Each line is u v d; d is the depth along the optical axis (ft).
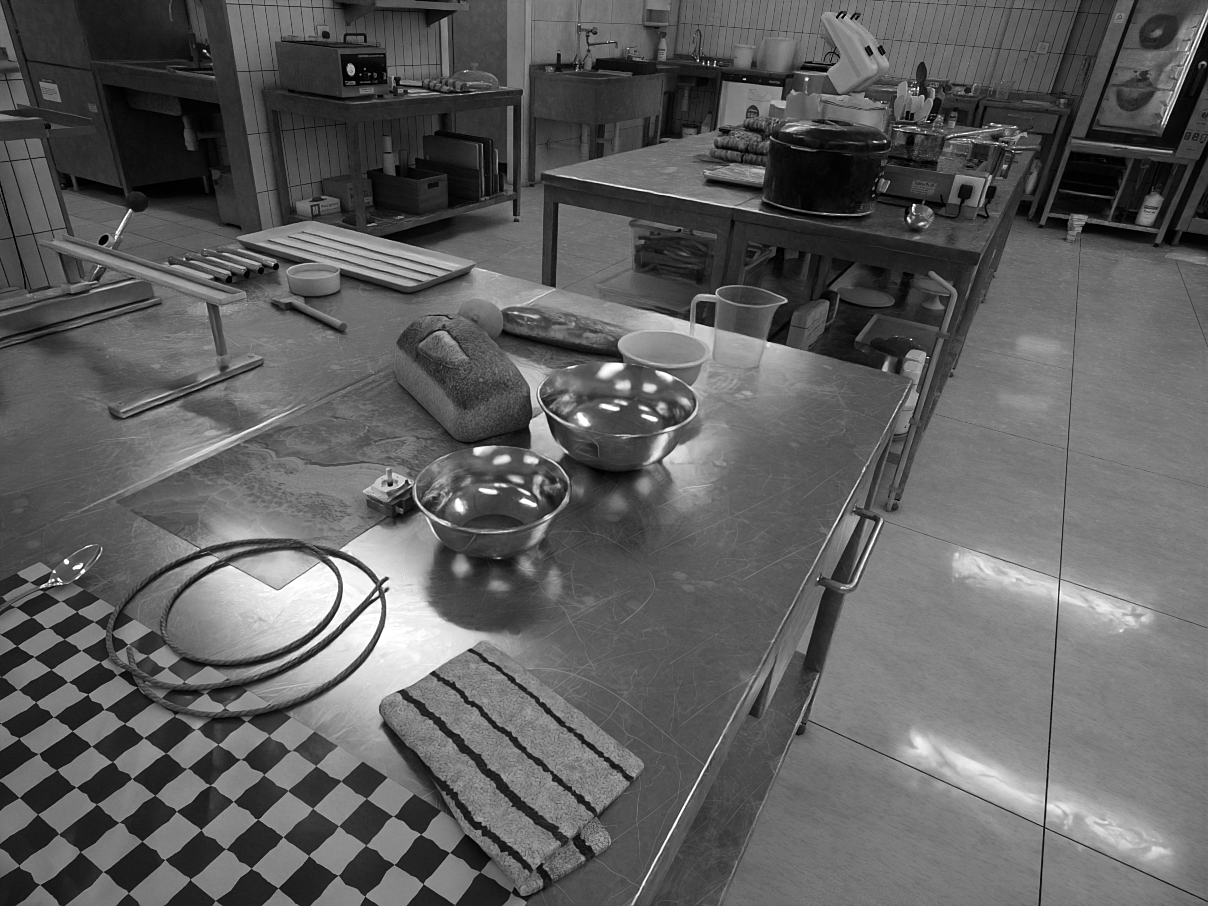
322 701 2.012
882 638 6.351
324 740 1.905
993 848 4.777
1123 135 18.528
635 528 2.768
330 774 1.824
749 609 2.429
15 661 2.060
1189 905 4.539
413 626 2.271
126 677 2.036
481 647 2.194
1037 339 12.856
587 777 1.837
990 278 13.578
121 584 2.348
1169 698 5.969
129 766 1.808
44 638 2.136
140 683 2.003
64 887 1.562
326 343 4.023
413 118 16.538
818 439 3.444
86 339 3.879
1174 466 9.272
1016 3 20.780
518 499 2.791
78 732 1.881
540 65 19.707
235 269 4.700
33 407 3.250
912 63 22.754
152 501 2.721
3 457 2.908
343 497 2.816
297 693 2.030
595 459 2.932
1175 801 5.158
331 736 1.920
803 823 4.844
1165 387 11.399
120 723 1.911
